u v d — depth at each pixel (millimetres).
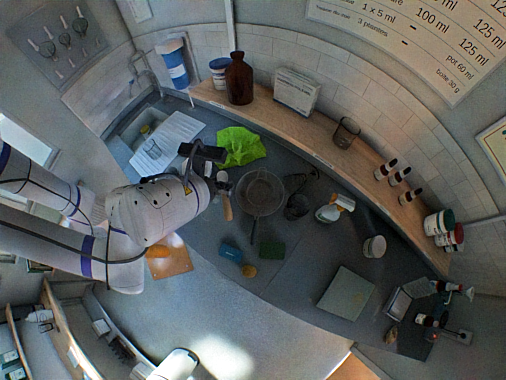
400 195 356
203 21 341
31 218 105
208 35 396
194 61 566
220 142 778
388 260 564
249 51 409
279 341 1140
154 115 1115
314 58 316
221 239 644
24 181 137
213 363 1031
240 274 597
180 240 1507
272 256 587
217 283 1381
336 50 252
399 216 346
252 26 304
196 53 515
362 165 403
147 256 1109
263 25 288
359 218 647
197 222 668
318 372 910
